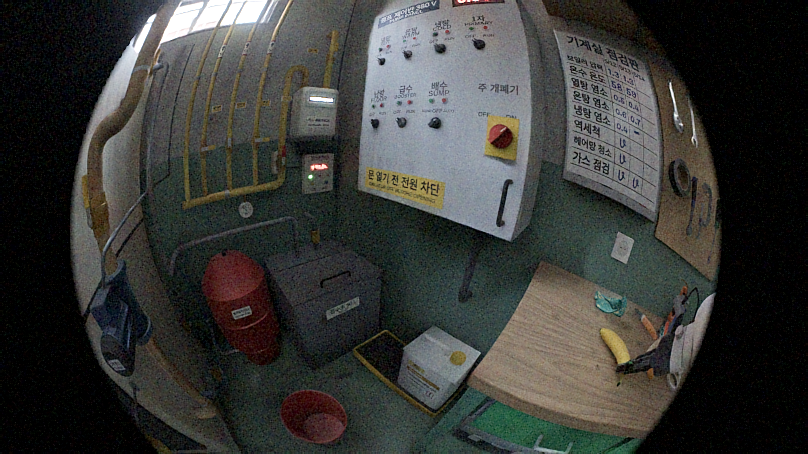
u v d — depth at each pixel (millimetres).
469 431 465
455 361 754
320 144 1233
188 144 573
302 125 930
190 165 679
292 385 881
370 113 709
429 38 456
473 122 468
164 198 589
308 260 1172
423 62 504
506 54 335
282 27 663
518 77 343
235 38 494
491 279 781
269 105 900
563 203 533
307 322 899
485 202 502
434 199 608
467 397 298
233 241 1013
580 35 214
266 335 878
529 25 290
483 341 850
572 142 448
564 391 180
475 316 863
